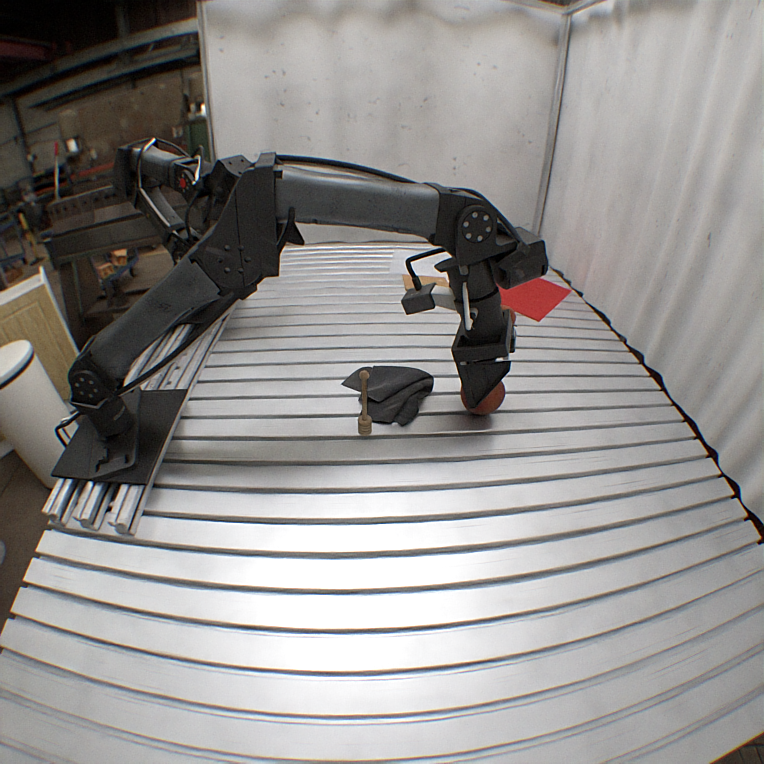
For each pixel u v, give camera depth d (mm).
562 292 938
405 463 509
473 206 346
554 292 932
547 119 902
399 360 672
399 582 369
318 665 297
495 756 226
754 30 249
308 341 711
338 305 824
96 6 6029
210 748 221
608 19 534
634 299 717
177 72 8233
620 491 450
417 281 475
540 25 689
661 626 300
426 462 511
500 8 662
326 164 358
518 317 809
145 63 6749
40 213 1691
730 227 420
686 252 541
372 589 364
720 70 328
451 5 671
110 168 6411
